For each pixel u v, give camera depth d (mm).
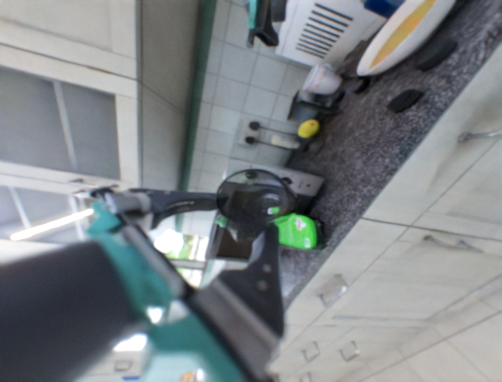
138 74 347
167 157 586
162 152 541
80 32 310
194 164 744
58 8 292
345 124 366
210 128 672
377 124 268
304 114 573
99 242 50
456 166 239
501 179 267
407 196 260
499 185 273
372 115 287
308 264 339
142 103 384
